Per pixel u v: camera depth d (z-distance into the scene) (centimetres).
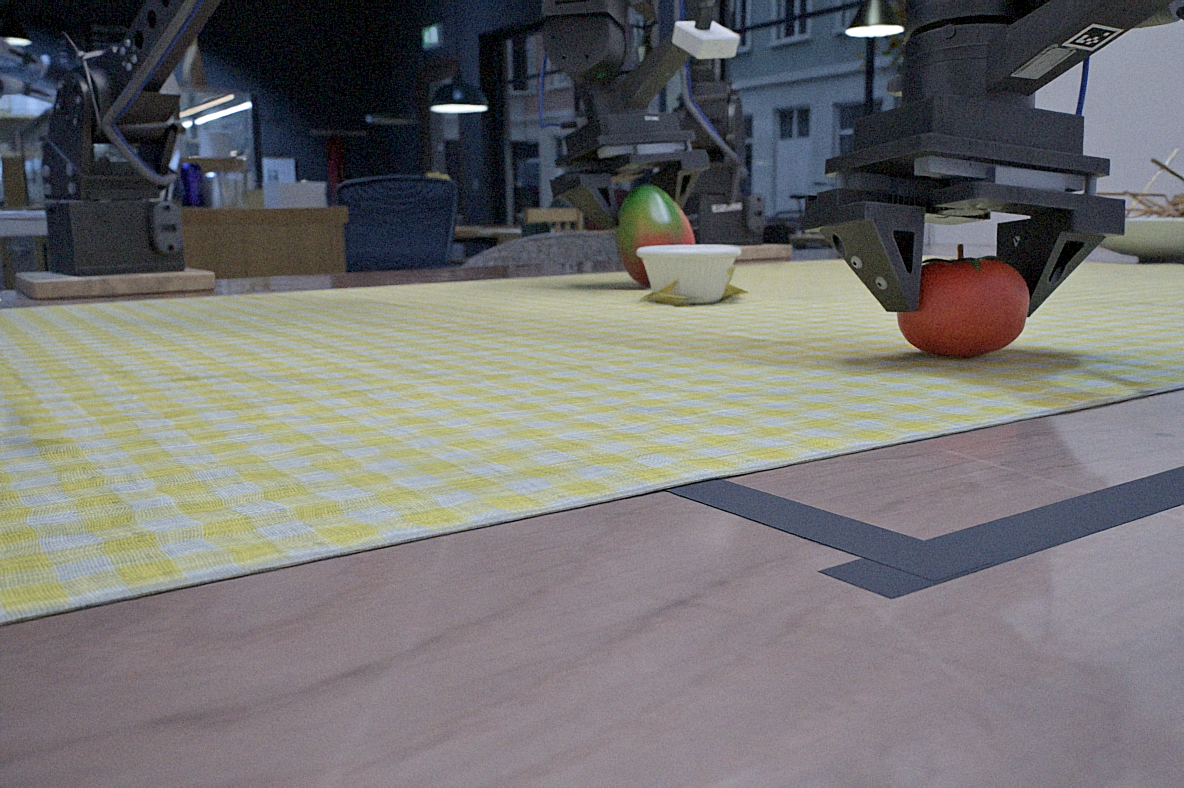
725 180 134.1
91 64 93.7
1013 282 45.6
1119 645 17.2
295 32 1060.1
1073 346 51.1
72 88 91.1
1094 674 16.2
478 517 24.6
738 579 20.5
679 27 79.0
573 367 46.6
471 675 16.5
